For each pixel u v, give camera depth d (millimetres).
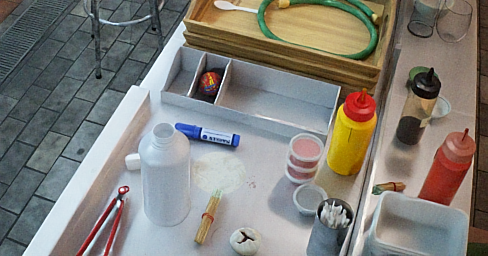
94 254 1062
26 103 2540
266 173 1201
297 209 1137
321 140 1243
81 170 1157
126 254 1064
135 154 1193
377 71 1254
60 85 2624
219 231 1102
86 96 2576
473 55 1475
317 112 1319
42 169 2283
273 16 1439
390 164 1216
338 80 1317
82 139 2397
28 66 2714
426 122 1204
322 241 995
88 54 2773
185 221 1117
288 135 1270
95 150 1194
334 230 963
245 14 1443
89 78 2658
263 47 1333
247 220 1120
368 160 1208
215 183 1181
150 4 2778
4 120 2471
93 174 1151
